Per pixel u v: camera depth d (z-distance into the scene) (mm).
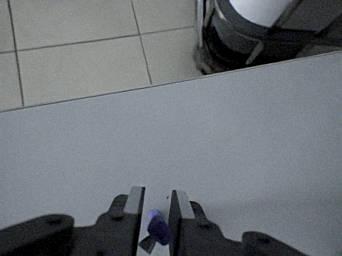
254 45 801
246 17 709
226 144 178
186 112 180
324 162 182
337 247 170
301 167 180
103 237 64
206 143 176
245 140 180
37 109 169
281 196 173
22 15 1003
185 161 172
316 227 171
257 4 655
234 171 174
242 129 181
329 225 172
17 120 167
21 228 74
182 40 1052
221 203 168
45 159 163
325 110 192
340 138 188
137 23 1049
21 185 158
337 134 188
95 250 58
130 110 176
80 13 1031
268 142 181
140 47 1025
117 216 85
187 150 174
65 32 1005
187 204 111
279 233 168
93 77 975
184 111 180
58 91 949
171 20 1068
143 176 167
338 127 190
